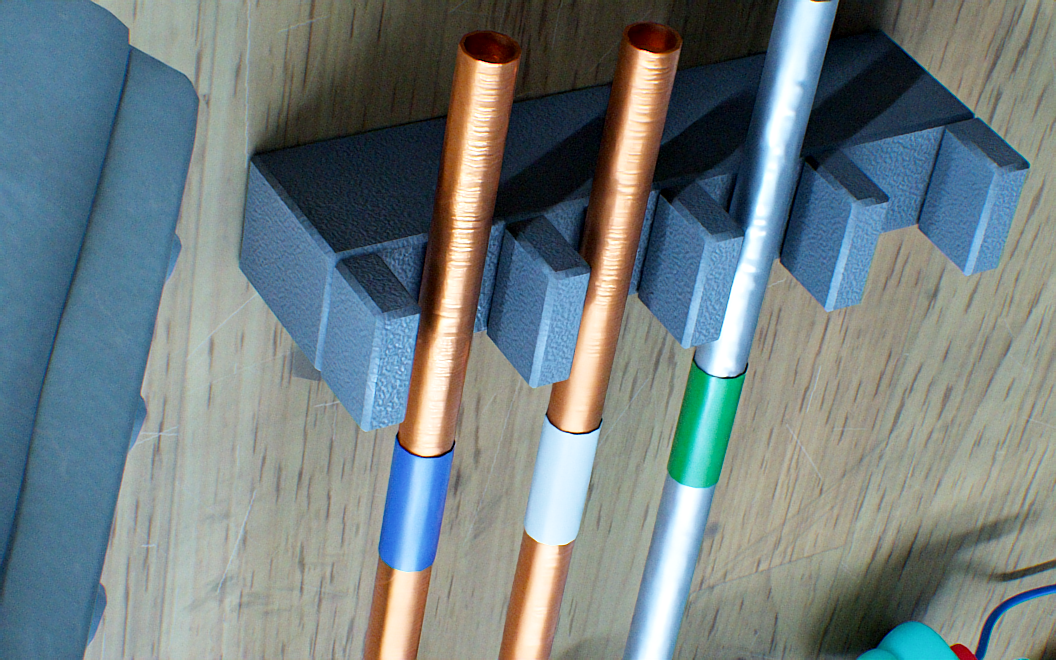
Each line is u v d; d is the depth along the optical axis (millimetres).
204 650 518
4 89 90
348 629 537
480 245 430
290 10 433
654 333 530
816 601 619
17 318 84
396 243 434
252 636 523
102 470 82
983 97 538
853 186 466
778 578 605
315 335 440
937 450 607
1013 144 553
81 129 91
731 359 482
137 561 493
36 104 91
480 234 429
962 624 660
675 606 520
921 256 560
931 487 615
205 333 467
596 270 451
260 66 437
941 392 594
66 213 88
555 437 474
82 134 91
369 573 530
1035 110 550
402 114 459
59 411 83
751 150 457
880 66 498
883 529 615
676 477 501
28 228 86
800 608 618
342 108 452
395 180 447
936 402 595
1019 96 544
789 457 579
